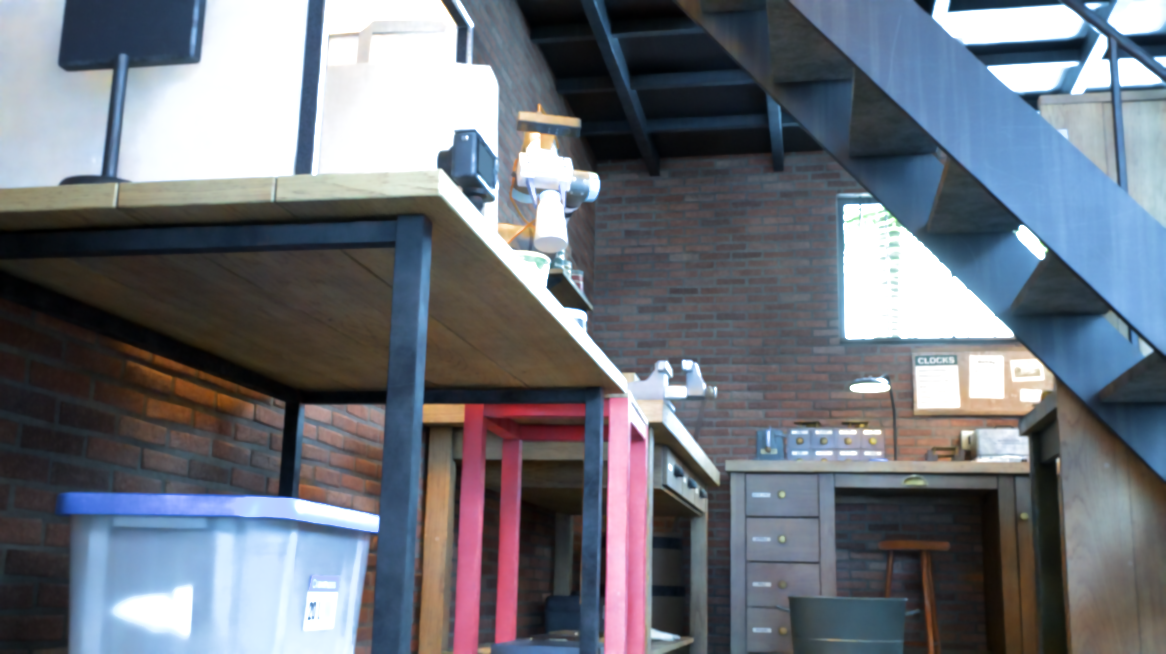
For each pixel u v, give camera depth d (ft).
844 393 18.746
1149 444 9.297
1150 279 7.523
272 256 4.634
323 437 8.827
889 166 10.151
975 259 9.850
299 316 5.663
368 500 9.697
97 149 4.608
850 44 8.226
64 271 4.946
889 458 18.410
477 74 5.652
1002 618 15.990
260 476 7.816
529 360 6.597
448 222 4.142
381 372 7.091
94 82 4.674
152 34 4.430
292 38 4.544
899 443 18.425
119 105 4.367
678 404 19.212
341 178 3.935
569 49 16.208
